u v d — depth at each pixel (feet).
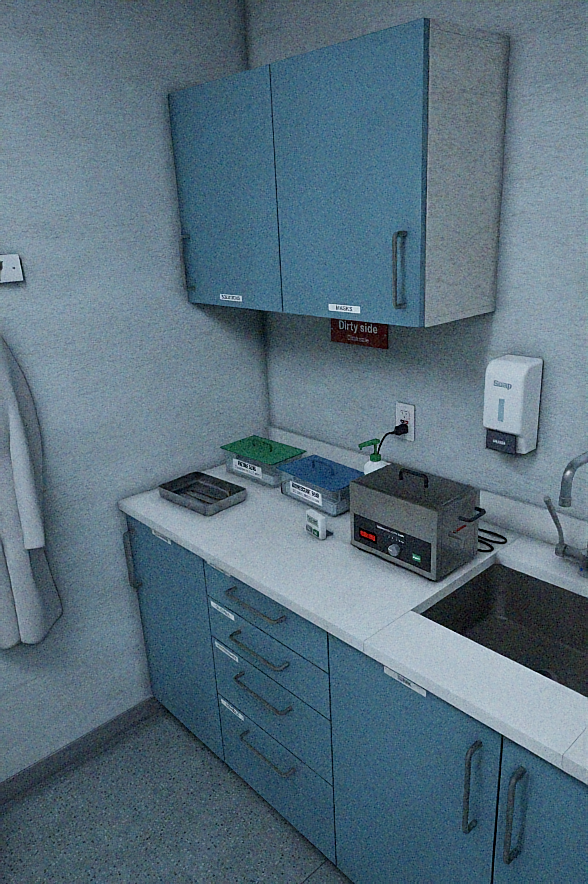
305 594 5.155
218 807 6.805
